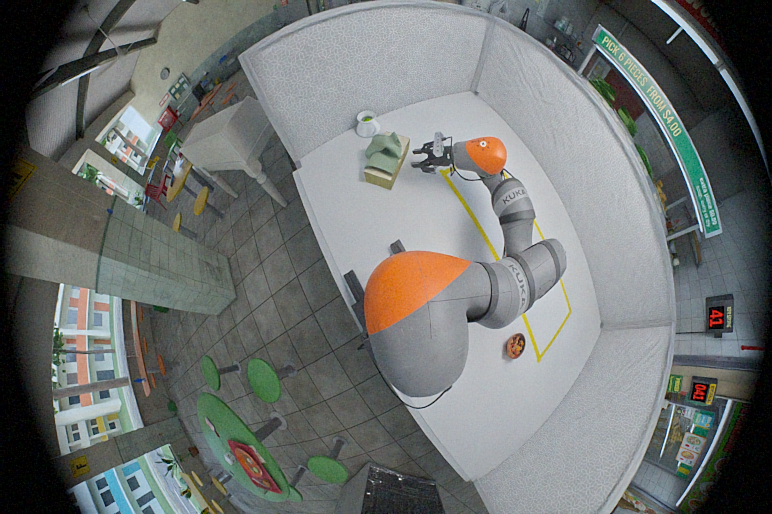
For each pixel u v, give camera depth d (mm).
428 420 631
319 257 1534
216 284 1201
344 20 358
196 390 1144
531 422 565
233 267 1531
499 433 578
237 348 1351
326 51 465
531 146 883
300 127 744
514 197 478
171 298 682
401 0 312
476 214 819
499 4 409
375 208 831
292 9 1433
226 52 2217
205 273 1083
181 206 1806
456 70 824
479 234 799
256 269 1523
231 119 644
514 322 710
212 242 1604
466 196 839
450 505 852
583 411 341
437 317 264
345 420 1234
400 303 275
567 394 559
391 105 929
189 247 931
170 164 2313
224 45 1897
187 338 1322
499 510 206
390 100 892
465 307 300
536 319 704
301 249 1552
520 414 592
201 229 1656
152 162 1607
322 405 1264
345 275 732
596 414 242
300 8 1516
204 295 1042
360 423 1228
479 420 612
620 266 435
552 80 427
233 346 1353
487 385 654
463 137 921
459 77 889
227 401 1184
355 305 702
